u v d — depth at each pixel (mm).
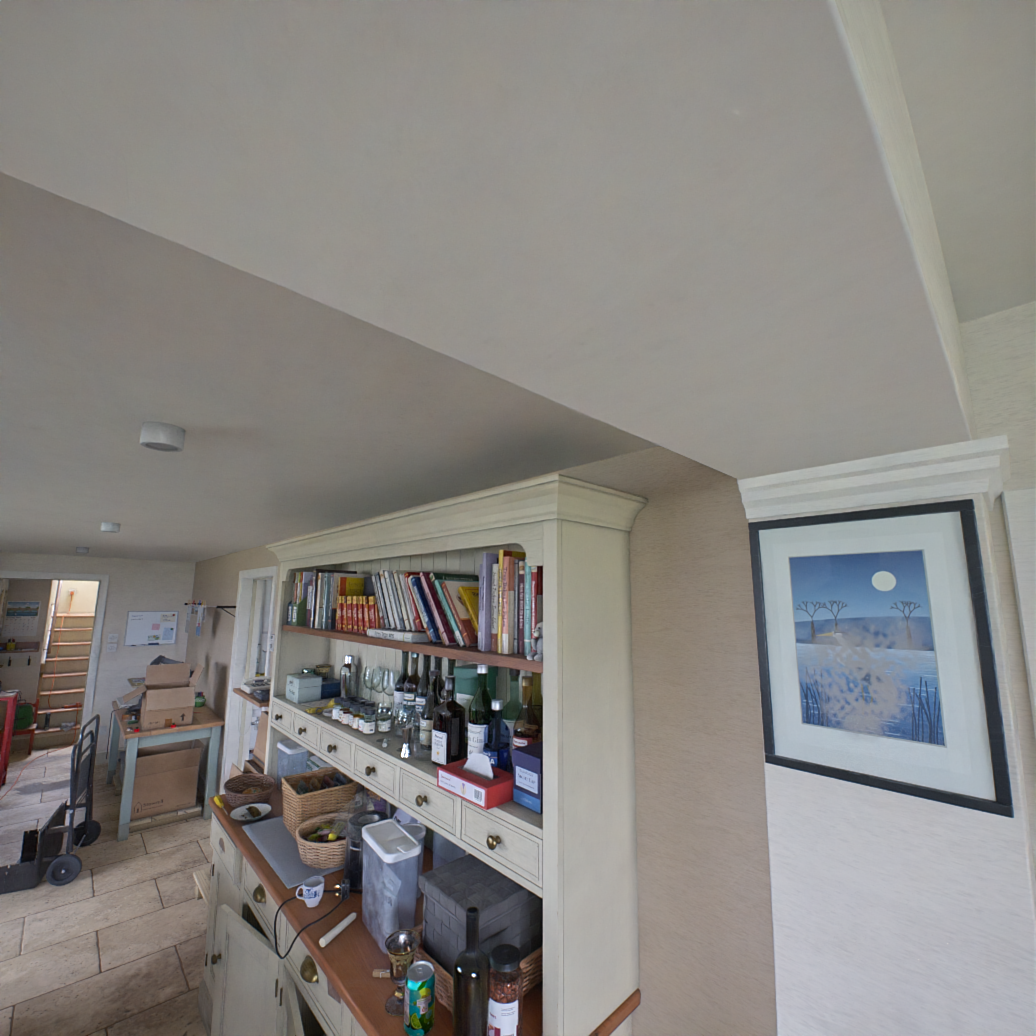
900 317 372
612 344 420
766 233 289
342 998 1132
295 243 301
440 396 987
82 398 998
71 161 240
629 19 181
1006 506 774
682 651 1177
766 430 629
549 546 1132
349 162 243
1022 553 754
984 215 611
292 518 2539
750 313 371
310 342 778
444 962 1120
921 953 653
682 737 1151
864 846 716
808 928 754
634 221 282
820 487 799
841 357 436
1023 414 783
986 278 733
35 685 5649
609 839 1131
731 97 209
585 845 1072
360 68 199
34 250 563
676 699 1173
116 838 3545
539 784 1137
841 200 263
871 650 723
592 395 526
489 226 287
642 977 1149
